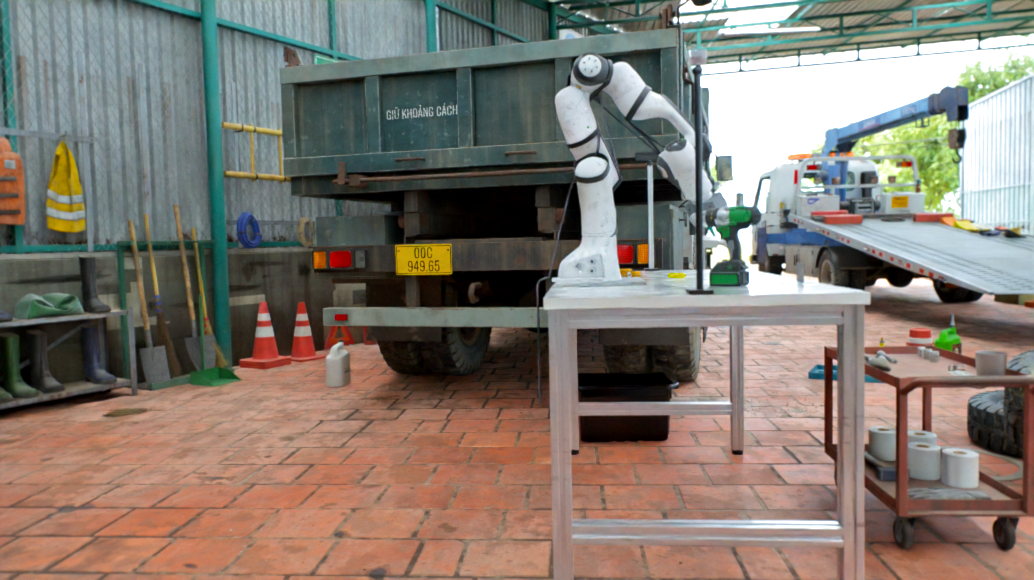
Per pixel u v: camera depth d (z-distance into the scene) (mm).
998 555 2227
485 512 2688
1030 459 2176
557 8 10905
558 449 1935
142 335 5448
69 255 4998
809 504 2687
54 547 2462
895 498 2331
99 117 5166
